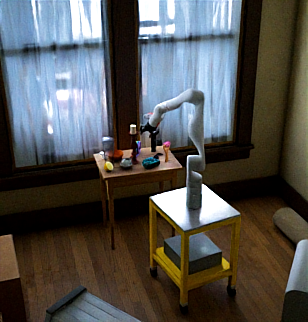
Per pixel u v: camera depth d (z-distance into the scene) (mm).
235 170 4280
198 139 2978
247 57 3842
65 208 3969
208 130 4076
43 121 3965
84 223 4068
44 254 3700
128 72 3636
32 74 3504
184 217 2979
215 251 3176
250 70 3896
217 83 3917
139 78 3751
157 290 3336
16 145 3689
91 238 3878
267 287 3353
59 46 3469
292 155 4155
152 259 3380
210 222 2928
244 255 3669
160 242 3824
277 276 3454
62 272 3512
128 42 3543
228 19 3722
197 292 3315
